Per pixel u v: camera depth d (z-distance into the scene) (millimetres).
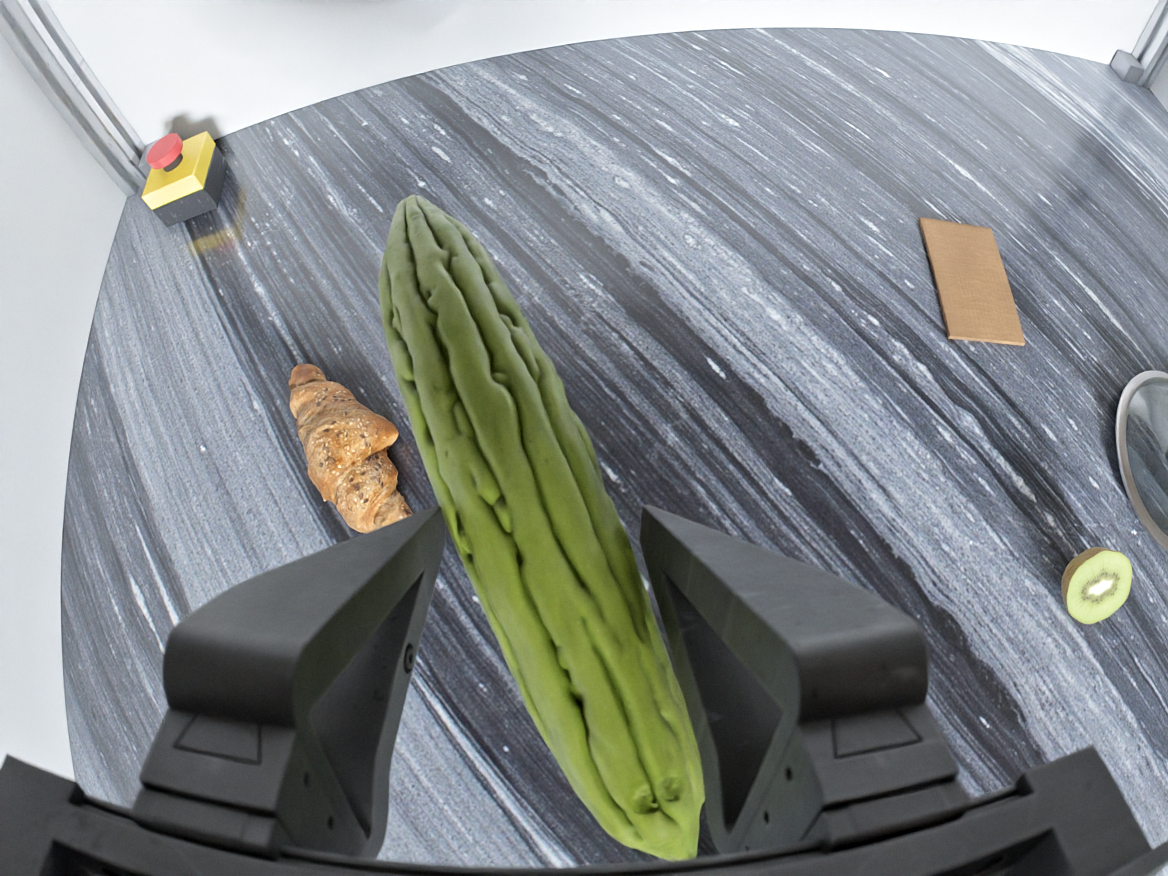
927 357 436
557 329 459
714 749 99
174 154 477
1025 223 479
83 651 387
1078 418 410
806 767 66
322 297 484
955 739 339
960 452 408
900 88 547
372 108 568
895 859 53
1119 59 564
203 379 466
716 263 472
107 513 429
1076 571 337
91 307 503
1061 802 55
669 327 454
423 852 336
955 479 402
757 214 488
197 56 473
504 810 346
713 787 99
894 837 57
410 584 116
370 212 513
